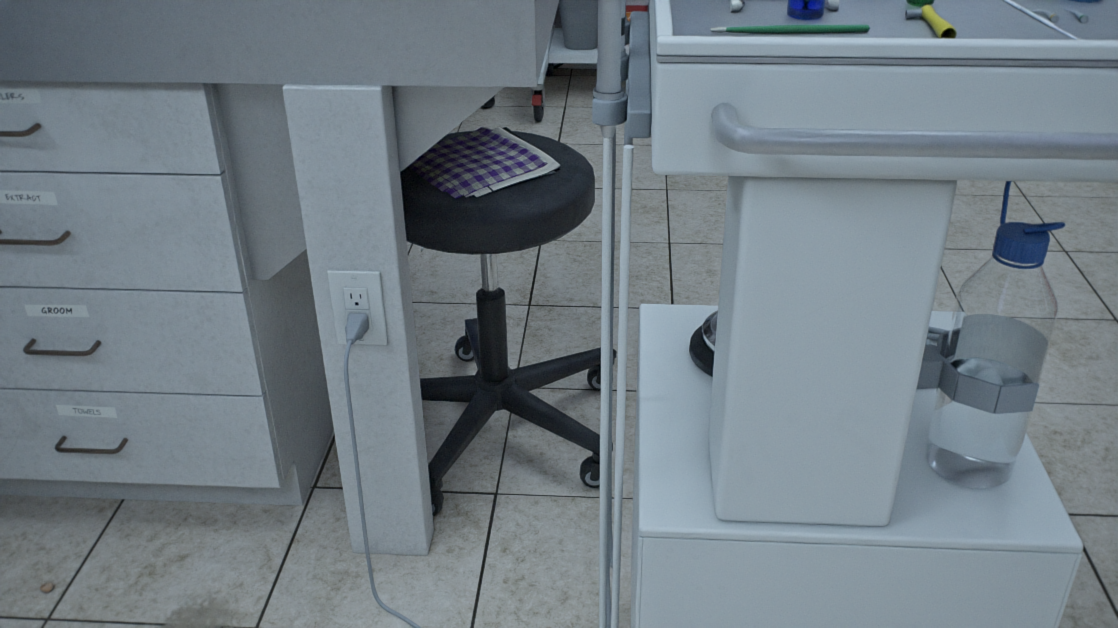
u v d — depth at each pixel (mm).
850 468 931
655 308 1308
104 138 1346
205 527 1706
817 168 778
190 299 1463
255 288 1497
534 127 3215
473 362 2111
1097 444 1869
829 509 957
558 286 2372
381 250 1369
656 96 760
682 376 1181
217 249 1419
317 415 1820
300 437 1724
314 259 1383
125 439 1596
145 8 1235
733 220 873
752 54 738
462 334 2202
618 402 980
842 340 864
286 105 1275
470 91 1322
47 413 1584
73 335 1507
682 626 1032
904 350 865
